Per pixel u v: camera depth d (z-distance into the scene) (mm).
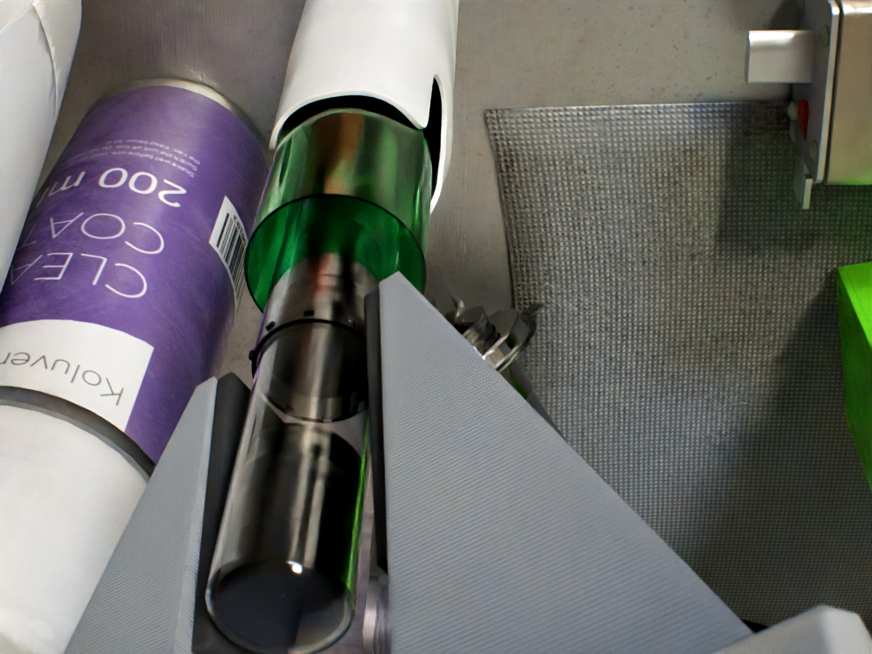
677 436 352
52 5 216
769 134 294
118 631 89
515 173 303
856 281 307
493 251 319
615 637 62
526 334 304
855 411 325
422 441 85
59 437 186
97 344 206
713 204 306
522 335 303
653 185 304
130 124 270
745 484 363
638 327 330
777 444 353
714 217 308
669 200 306
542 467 76
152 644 85
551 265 319
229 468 100
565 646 64
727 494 366
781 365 336
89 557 176
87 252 225
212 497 97
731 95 289
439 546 76
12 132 181
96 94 295
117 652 87
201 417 106
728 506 369
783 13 276
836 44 250
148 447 200
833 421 348
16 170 182
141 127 268
